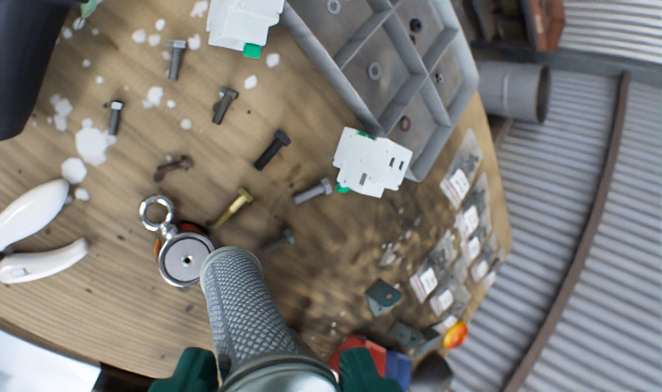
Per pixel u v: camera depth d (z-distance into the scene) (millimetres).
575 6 1519
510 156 1910
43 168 193
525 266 1488
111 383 900
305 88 338
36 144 184
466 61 476
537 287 1389
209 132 286
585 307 1173
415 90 401
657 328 875
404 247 558
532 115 1553
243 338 118
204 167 294
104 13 188
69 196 215
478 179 680
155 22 219
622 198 1293
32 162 185
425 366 804
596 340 1048
